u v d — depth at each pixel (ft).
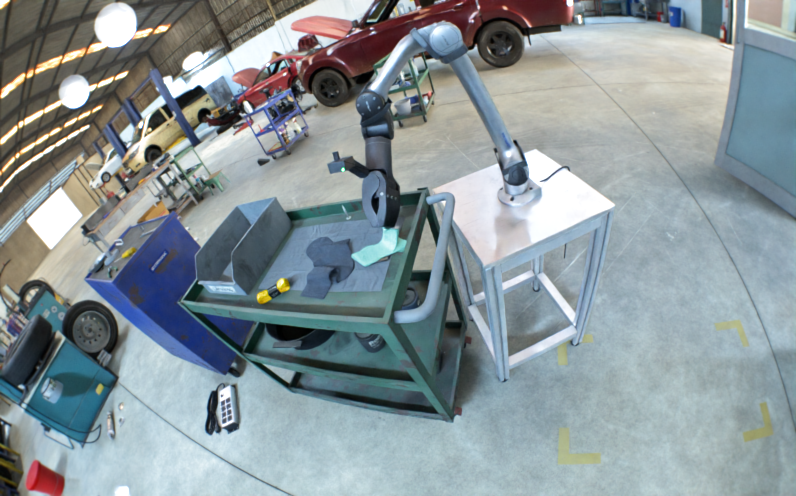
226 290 2.660
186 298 2.744
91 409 5.146
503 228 2.382
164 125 31.025
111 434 4.569
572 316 3.561
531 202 2.494
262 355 3.418
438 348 2.737
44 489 3.003
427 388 2.420
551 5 11.133
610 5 22.978
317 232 2.957
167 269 3.899
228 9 33.081
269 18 33.363
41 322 4.442
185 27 35.461
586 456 2.640
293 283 2.477
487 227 2.451
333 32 15.272
